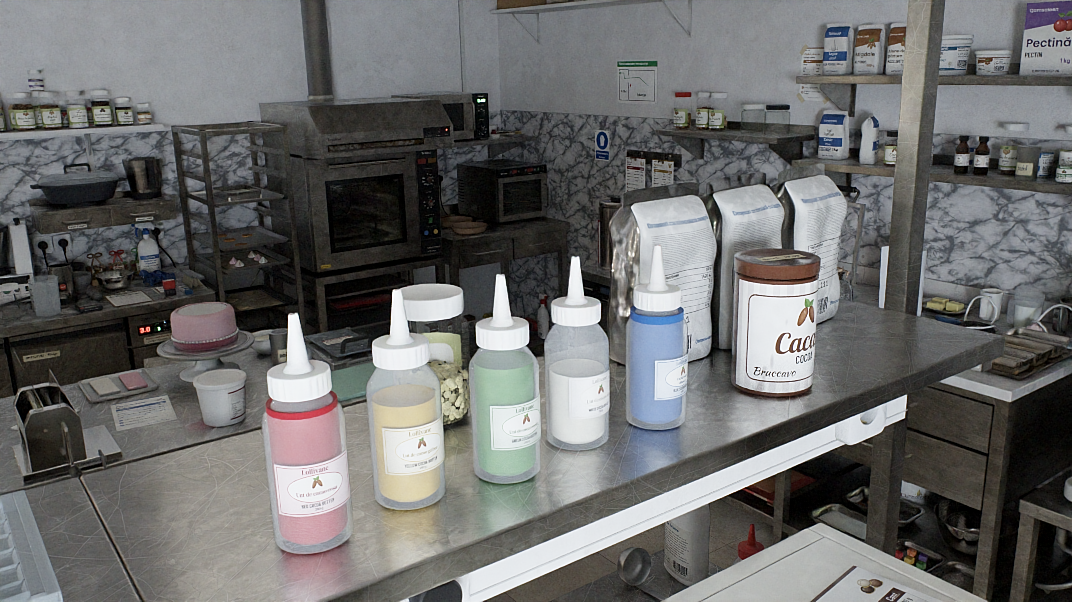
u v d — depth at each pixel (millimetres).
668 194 970
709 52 4042
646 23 4335
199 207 4524
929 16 1069
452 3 5147
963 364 1008
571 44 4824
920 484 2699
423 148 4300
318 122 4015
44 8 3960
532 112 5214
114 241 4317
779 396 885
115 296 3883
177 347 2610
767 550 972
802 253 904
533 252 4972
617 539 895
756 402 873
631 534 906
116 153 4246
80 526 666
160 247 4412
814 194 1077
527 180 5276
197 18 4345
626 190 4607
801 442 1053
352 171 4287
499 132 5296
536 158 5260
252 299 4469
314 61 4495
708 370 965
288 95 4684
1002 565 2890
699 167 4210
